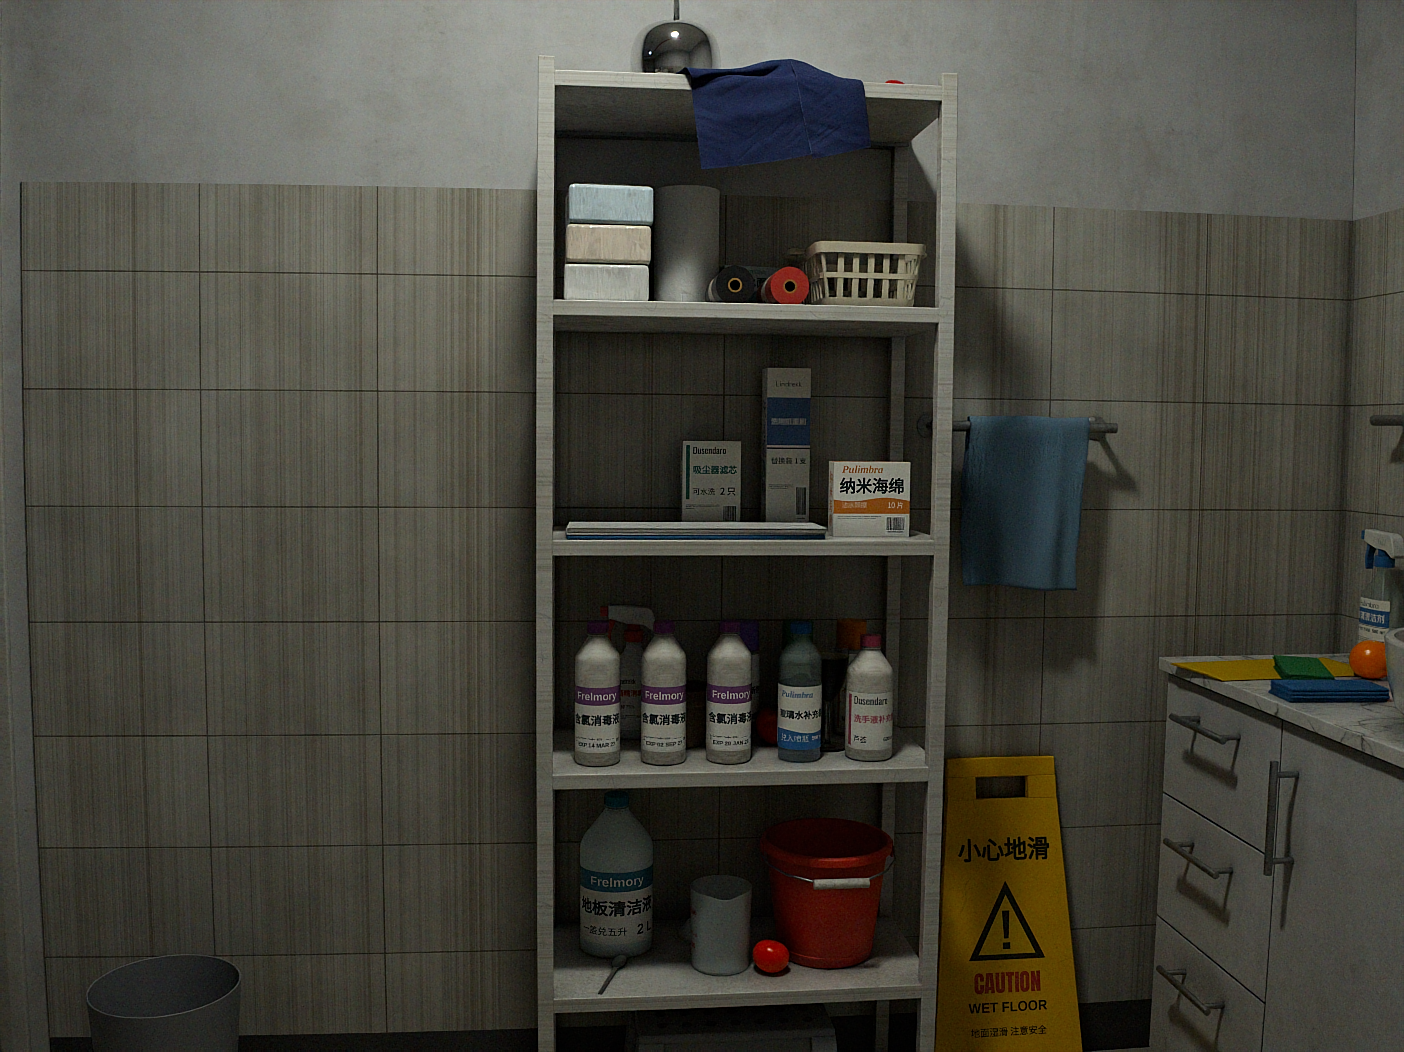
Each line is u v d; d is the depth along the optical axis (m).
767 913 2.256
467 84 2.102
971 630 2.260
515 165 2.120
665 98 1.885
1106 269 2.240
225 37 2.054
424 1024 2.202
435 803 2.177
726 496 2.107
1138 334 2.255
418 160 2.102
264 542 2.116
